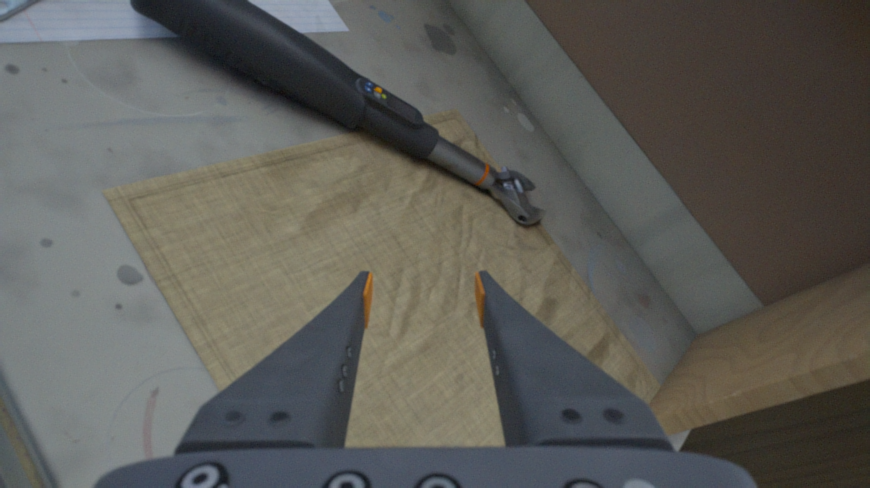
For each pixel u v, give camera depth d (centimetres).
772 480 63.8
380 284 39.9
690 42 51.6
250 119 41.4
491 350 16.4
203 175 36.5
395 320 39.0
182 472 9.1
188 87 39.8
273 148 41.2
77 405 26.4
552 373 12.8
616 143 59.6
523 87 65.1
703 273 57.8
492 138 58.2
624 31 55.3
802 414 59.3
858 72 44.2
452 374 39.3
